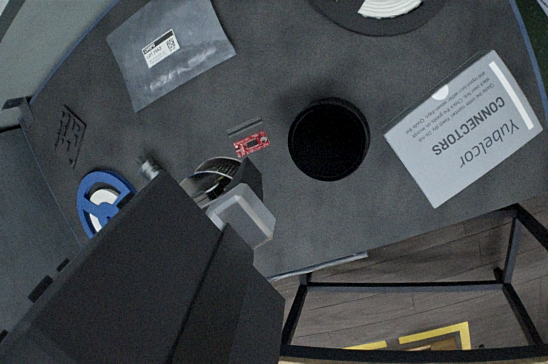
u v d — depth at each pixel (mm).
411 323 1519
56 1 298
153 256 64
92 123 453
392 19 269
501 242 1203
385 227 381
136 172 464
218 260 82
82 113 451
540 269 1178
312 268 531
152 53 355
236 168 162
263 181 406
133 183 475
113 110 430
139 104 404
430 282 1279
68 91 442
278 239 435
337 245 412
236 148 395
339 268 1515
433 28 271
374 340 1636
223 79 365
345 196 381
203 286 72
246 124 381
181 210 80
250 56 343
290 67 336
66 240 614
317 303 1642
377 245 394
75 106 450
